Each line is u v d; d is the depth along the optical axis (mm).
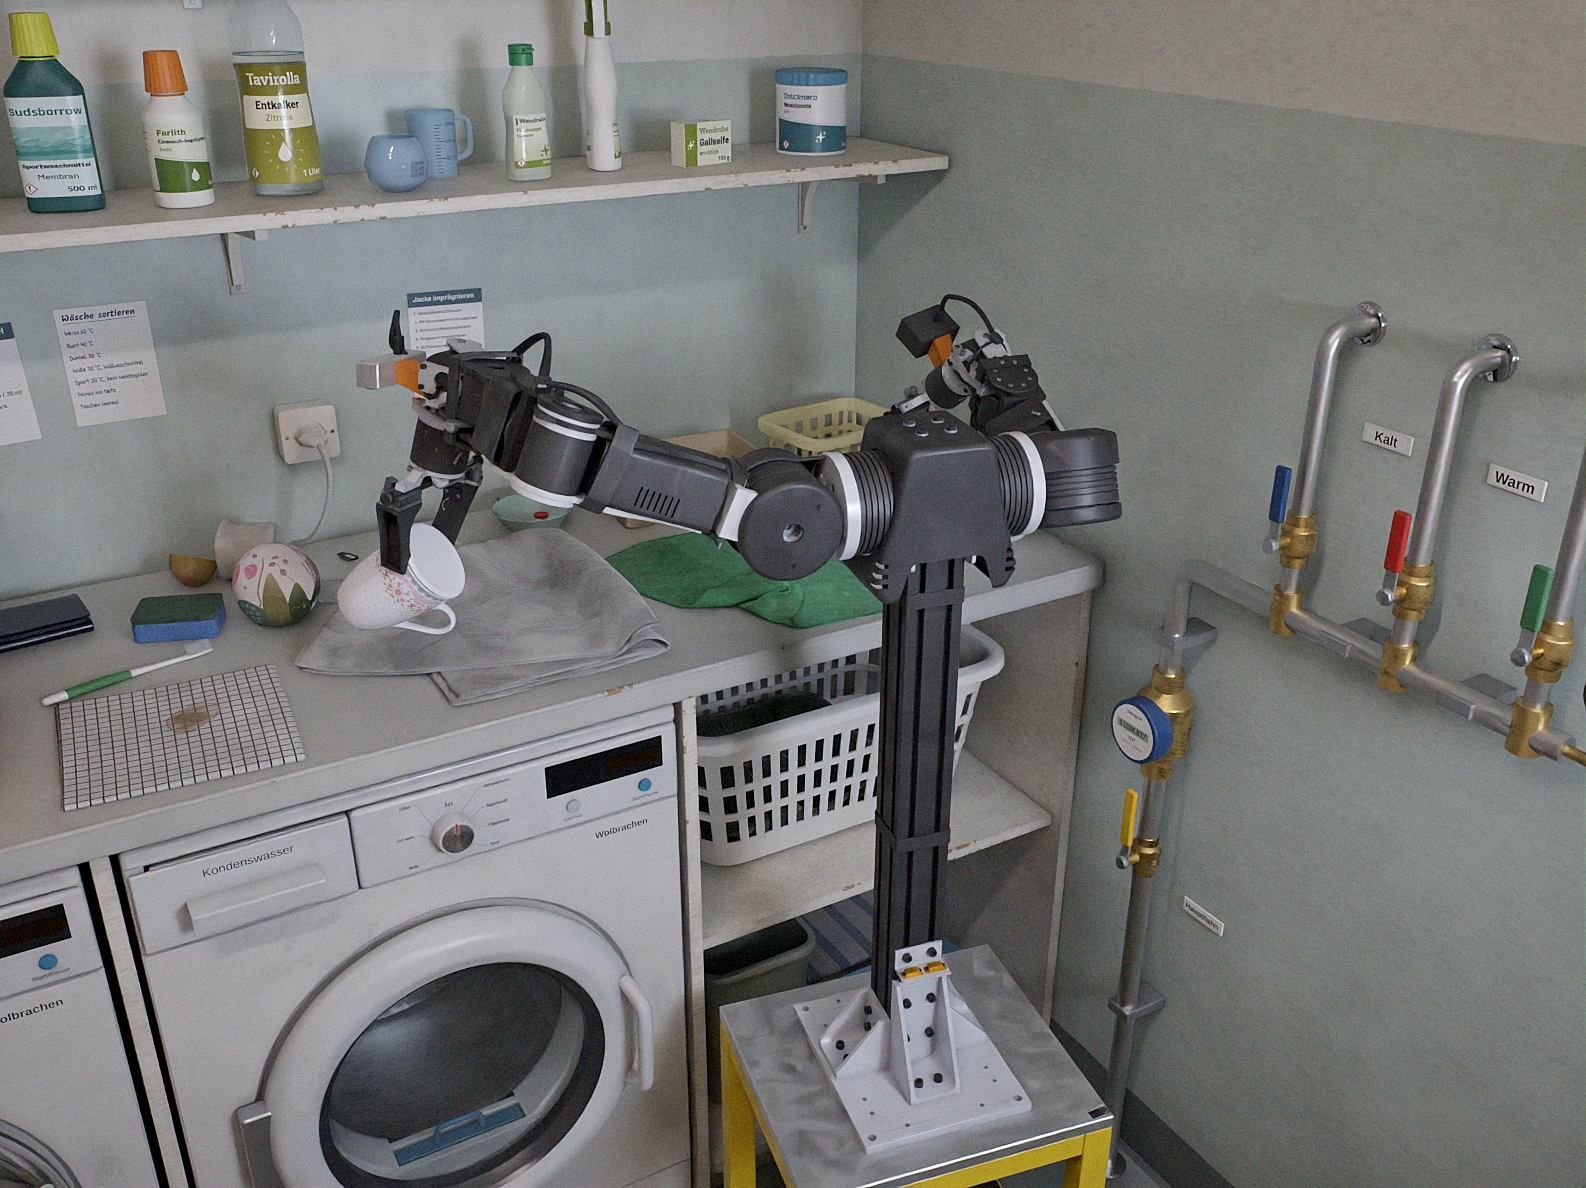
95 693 1581
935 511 1336
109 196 1685
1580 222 1271
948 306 2116
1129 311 1788
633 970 1788
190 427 1875
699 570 1867
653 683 1617
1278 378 1605
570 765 1619
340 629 1703
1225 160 1605
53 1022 1421
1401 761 1569
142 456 1858
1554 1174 1509
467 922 1599
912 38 2054
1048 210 1879
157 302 1800
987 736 2232
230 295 1841
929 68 2035
